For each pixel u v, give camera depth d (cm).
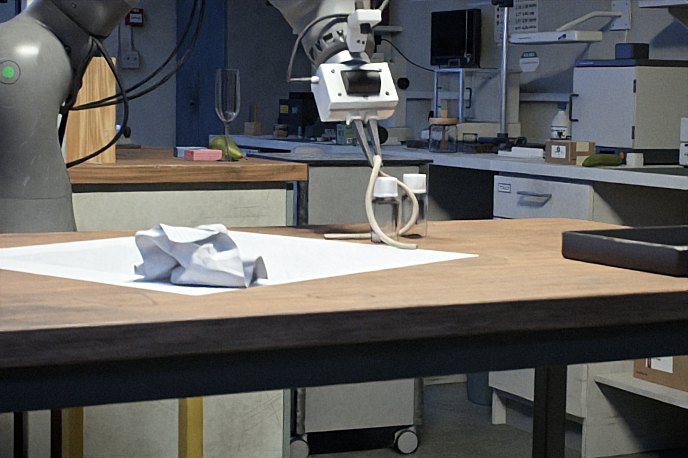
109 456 321.4
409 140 551.1
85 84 317.7
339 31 204.7
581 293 151.4
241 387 139.1
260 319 134.2
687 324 163.3
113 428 321.3
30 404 129.9
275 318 134.9
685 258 165.5
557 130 518.4
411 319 141.5
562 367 239.2
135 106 764.2
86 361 127.1
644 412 434.8
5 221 232.3
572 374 427.7
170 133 774.3
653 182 390.4
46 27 239.2
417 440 429.1
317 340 137.0
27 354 124.5
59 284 151.7
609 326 158.4
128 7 237.0
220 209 328.2
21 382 129.3
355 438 447.2
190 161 337.1
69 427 272.3
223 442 333.6
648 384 412.4
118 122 760.8
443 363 149.2
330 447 435.3
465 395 513.8
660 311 155.4
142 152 381.1
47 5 238.0
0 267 165.0
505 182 456.7
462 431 458.8
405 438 427.3
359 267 170.5
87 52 235.8
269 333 134.7
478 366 151.1
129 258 175.8
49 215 234.9
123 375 133.6
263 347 134.6
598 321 151.8
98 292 146.2
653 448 437.6
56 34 239.4
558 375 239.0
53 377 130.6
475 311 144.8
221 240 154.3
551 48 538.2
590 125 455.4
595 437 427.3
